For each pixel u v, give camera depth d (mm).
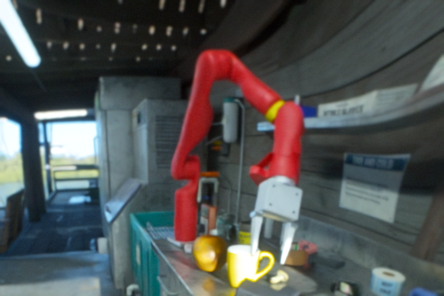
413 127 943
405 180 967
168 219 2503
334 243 1242
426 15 976
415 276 874
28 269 3677
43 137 10442
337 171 1292
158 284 1697
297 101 1294
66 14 1953
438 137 893
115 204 2768
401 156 971
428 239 904
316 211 1477
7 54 2561
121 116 2990
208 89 902
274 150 759
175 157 1192
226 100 2016
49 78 3337
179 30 2438
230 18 1931
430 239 899
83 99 5089
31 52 2252
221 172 2511
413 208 951
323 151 1357
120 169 3187
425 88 718
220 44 2107
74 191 11546
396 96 805
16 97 4255
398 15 1033
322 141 1349
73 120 10617
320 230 1317
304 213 1567
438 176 886
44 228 5731
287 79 1502
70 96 4801
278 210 742
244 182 2154
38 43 2575
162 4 2037
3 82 3519
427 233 906
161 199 2548
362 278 985
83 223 6137
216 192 2343
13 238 4303
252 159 2012
